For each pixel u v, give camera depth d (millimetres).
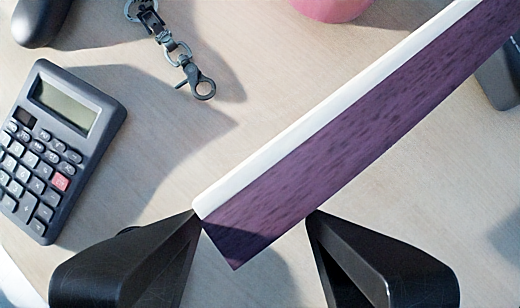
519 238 258
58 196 239
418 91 125
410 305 66
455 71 125
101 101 248
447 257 254
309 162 123
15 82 277
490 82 263
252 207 121
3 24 290
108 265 75
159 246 92
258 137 271
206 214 122
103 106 247
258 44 287
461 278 250
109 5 294
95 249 84
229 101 276
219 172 264
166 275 112
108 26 289
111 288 67
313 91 280
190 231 125
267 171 123
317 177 121
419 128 276
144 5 282
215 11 294
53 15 259
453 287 67
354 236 100
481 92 285
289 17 294
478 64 125
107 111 247
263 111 275
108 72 280
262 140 270
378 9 299
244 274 249
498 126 279
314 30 292
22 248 247
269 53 286
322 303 246
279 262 252
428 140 274
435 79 125
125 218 255
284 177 122
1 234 248
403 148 272
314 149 124
